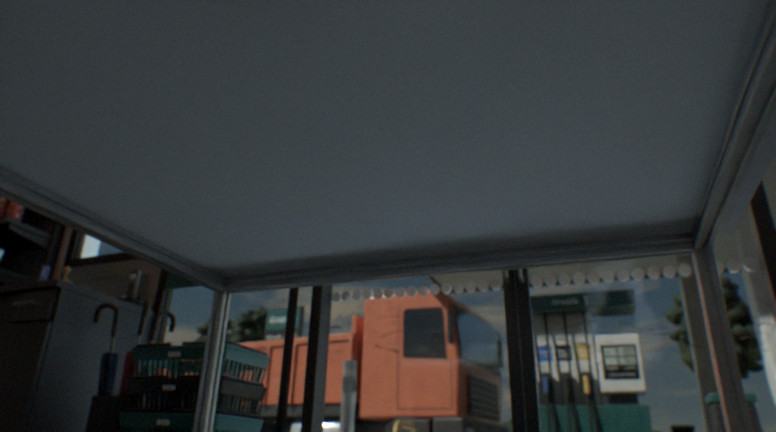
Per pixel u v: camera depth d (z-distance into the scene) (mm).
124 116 840
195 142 904
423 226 1195
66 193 1104
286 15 635
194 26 657
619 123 810
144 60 717
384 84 744
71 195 1112
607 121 806
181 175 1014
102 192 1094
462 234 1229
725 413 1035
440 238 1256
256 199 1098
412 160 931
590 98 757
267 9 627
